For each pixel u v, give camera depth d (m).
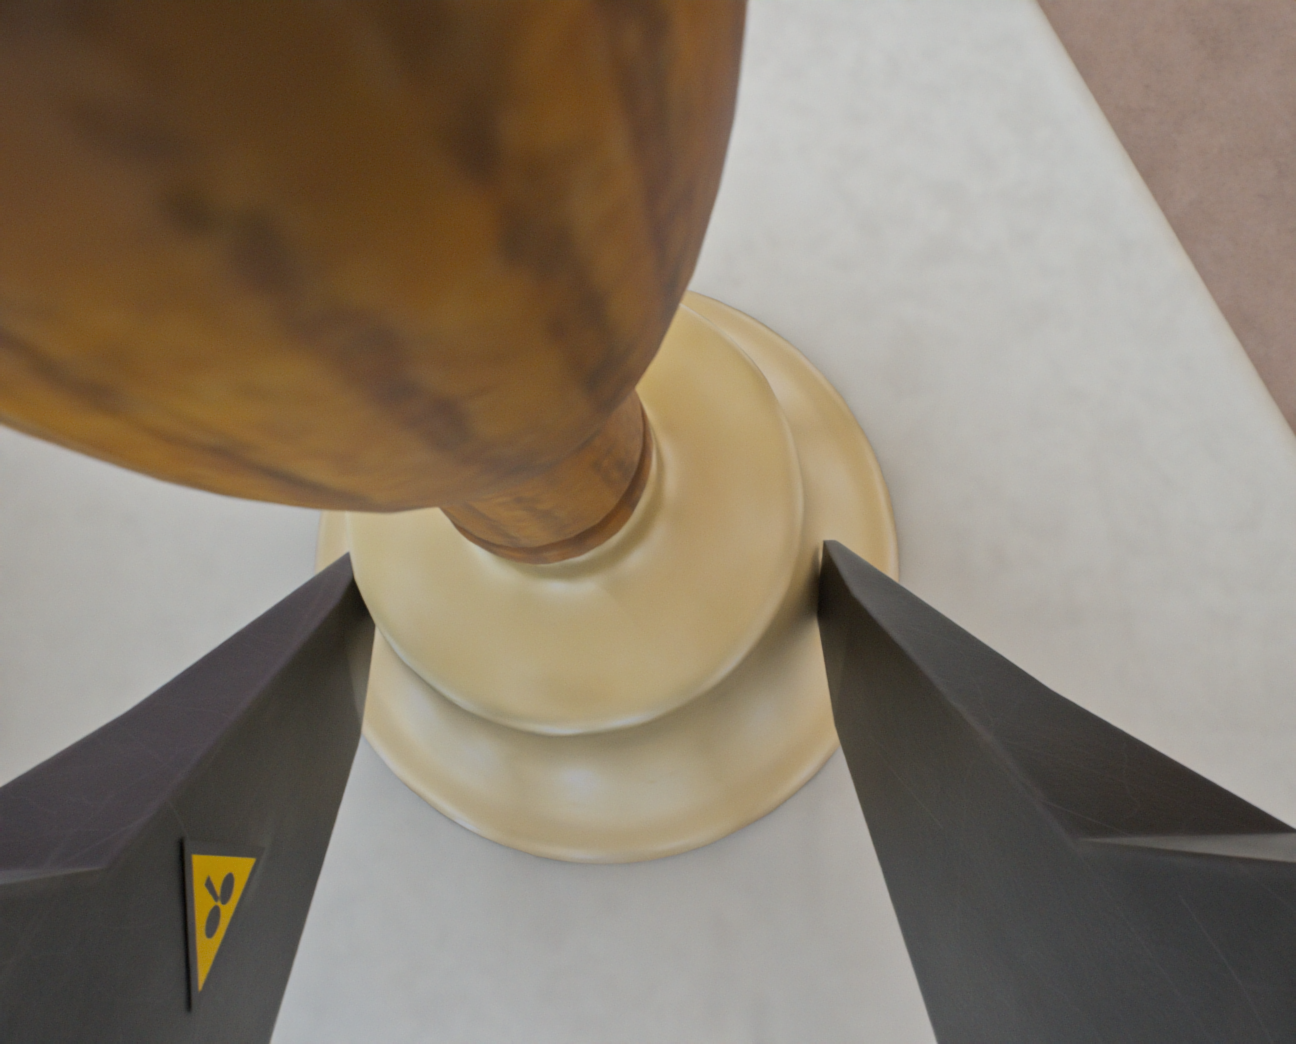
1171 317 0.156
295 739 0.100
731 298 0.158
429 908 0.146
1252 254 0.968
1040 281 0.157
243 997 0.093
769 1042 0.142
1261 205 0.975
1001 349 0.156
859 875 0.145
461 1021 0.143
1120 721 0.148
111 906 0.071
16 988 0.062
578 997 0.144
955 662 0.098
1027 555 0.151
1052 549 0.151
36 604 0.153
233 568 0.154
